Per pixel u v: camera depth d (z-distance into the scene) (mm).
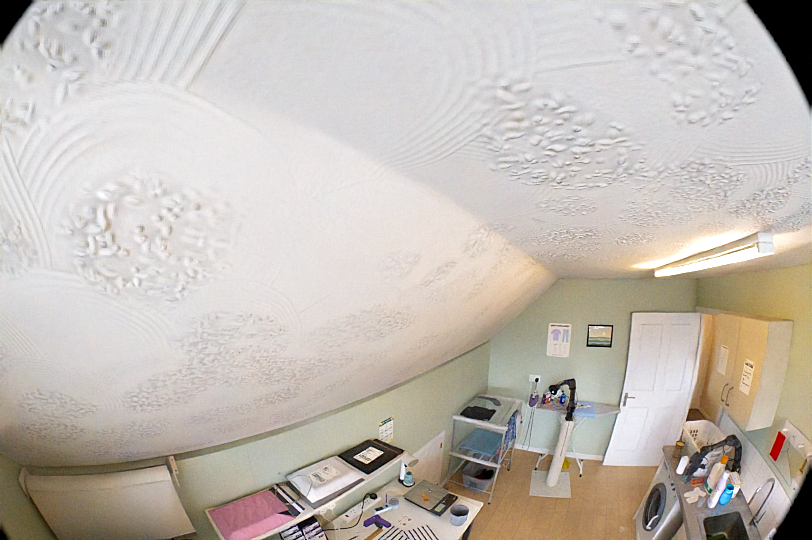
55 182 78
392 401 1730
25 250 73
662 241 494
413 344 1081
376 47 116
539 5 66
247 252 278
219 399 530
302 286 387
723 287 1077
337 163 254
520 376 3113
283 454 1066
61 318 143
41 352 129
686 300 1749
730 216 194
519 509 1850
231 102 148
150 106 107
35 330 112
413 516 1294
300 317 451
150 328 258
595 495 1679
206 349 362
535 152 230
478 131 207
